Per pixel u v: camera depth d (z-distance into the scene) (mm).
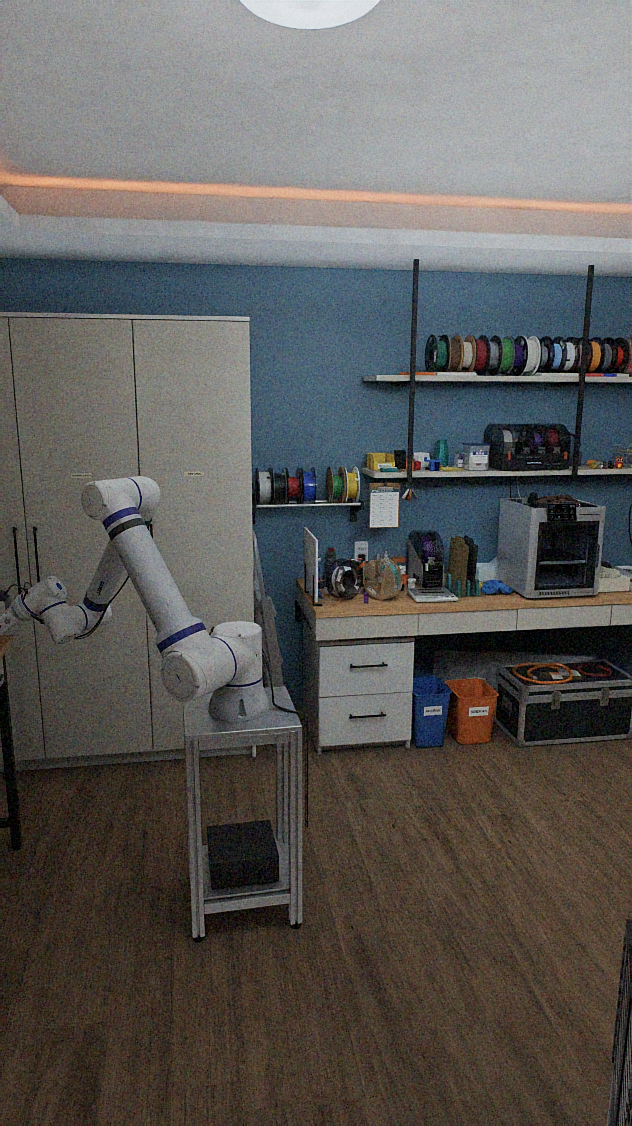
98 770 3541
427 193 3103
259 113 2228
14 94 2091
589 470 3891
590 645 4453
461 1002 2190
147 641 3446
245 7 1620
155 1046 2040
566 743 3827
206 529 3367
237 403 3267
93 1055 2012
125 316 3114
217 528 3375
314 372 3833
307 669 3956
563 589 3646
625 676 3862
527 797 3311
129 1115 1844
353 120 2283
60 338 3092
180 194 3119
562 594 3651
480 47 1803
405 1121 1831
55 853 2898
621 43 1781
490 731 3811
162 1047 2037
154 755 3629
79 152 2589
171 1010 2160
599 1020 2128
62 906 2598
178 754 3649
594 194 3112
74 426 3177
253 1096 1895
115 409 3189
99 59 1872
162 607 2227
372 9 1627
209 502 3343
